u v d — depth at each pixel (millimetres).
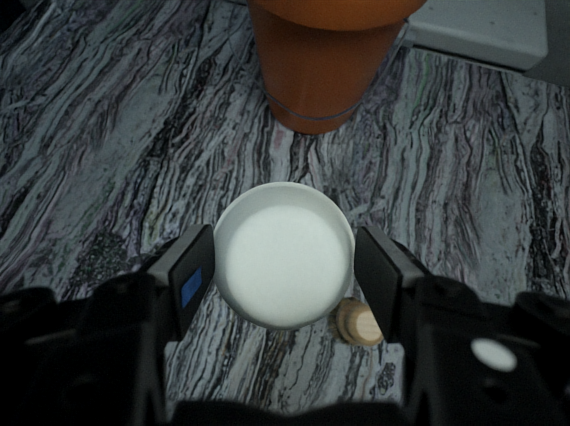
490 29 659
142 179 482
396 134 532
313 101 419
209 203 469
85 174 483
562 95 580
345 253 85
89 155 497
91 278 418
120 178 481
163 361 62
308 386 374
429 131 536
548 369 50
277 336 396
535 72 1303
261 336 395
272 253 78
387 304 72
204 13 644
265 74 431
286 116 486
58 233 443
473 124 546
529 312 51
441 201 482
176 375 375
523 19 676
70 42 598
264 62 403
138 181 480
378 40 323
